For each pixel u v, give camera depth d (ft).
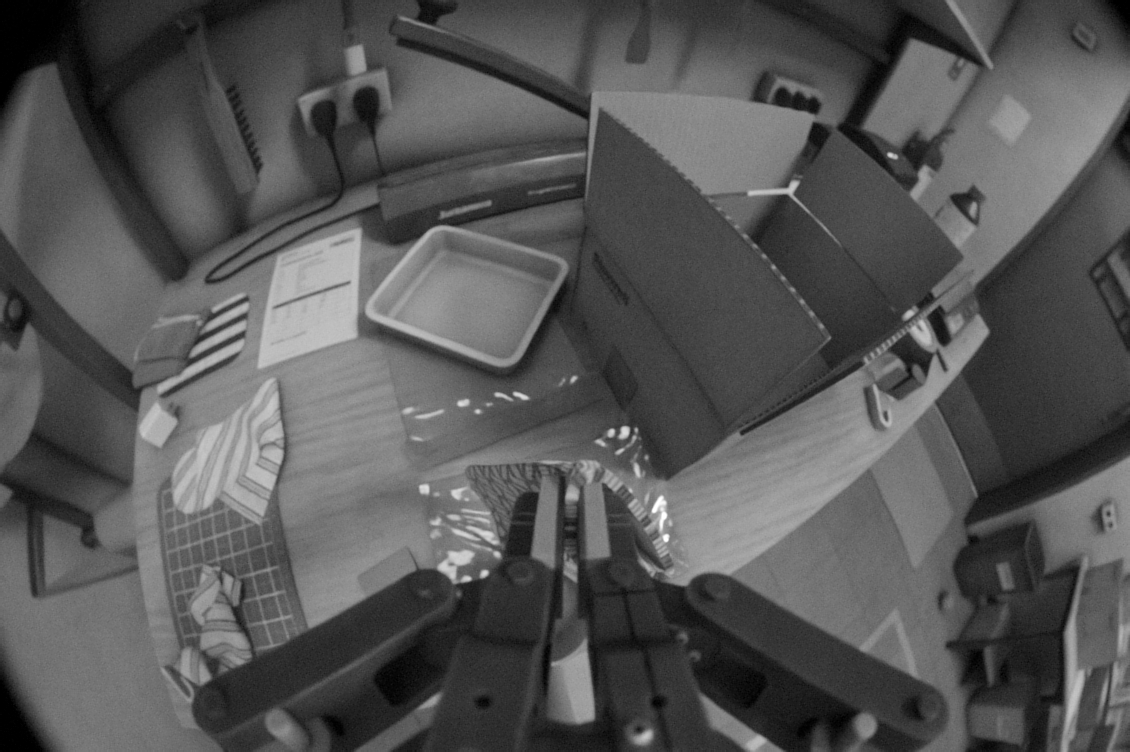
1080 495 2.093
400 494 1.060
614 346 1.165
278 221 1.514
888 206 0.983
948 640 3.482
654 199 0.689
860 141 2.114
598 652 0.178
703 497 1.192
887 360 1.628
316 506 0.988
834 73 2.034
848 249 1.200
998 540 3.405
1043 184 1.855
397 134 1.585
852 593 3.836
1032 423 3.460
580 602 0.265
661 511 1.154
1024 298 3.213
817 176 1.185
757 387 0.646
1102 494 1.656
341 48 1.002
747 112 0.933
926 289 0.967
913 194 3.420
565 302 1.465
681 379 0.903
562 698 2.067
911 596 3.841
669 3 1.368
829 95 2.272
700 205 0.584
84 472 1.411
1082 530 1.966
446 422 1.186
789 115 0.996
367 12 0.906
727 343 0.679
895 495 4.547
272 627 0.769
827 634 0.165
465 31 1.227
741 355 0.655
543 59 1.536
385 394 1.195
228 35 0.571
